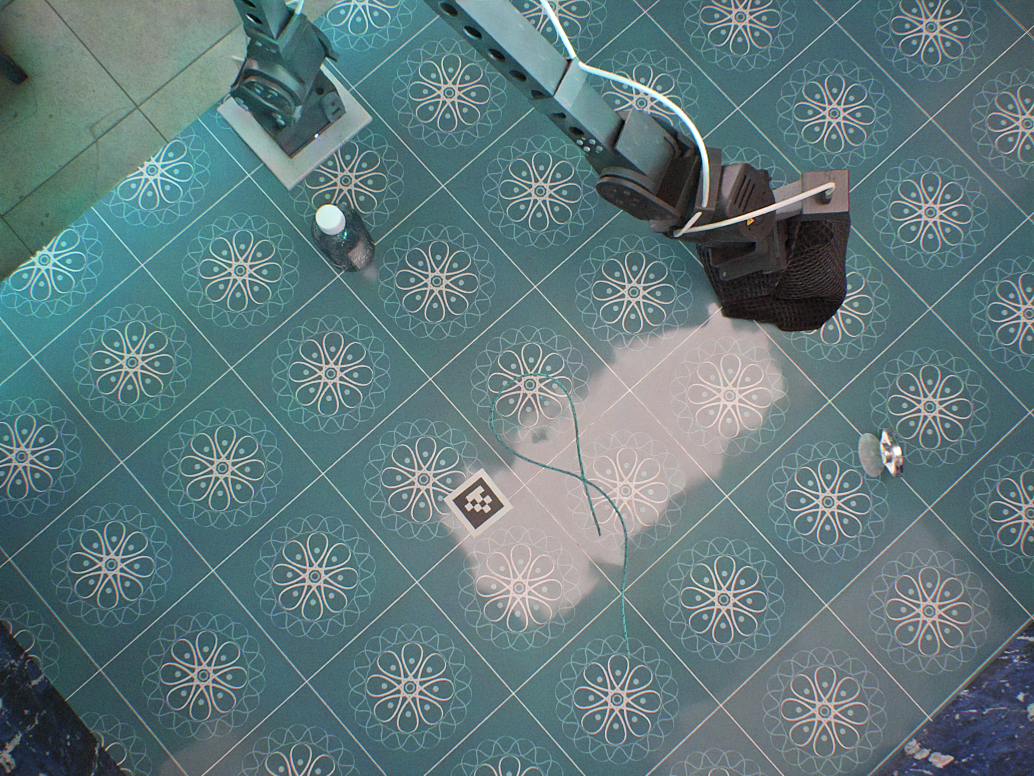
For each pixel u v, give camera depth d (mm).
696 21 1045
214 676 962
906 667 964
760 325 1005
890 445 929
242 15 755
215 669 963
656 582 973
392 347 1002
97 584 973
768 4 1047
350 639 967
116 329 1004
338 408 994
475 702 959
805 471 987
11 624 968
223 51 1864
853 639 967
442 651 965
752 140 1029
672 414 994
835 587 973
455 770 952
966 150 1028
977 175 1024
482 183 1023
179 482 985
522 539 978
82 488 984
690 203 747
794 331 1001
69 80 1857
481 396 996
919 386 997
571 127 715
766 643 966
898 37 1043
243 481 985
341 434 991
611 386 997
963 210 1020
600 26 1044
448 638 967
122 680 962
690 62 1039
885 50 1041
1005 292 1009
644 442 990
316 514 981
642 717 958
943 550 977
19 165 1836
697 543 978
